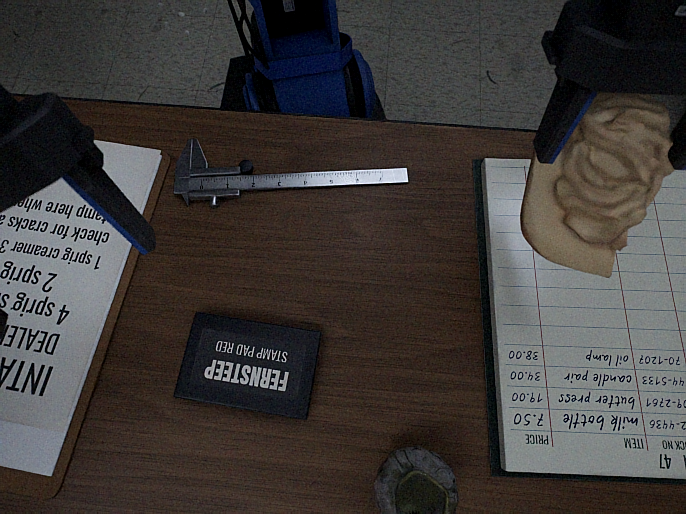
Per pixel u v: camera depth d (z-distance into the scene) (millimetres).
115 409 364
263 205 420
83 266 398
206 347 361
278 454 352
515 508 339
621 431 340
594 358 357
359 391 366
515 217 396
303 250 405
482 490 343
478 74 1404
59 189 422
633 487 342
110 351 379
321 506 341
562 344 361
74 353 374
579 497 340
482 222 408
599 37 192
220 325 367
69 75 1421
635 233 390
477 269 398
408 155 434
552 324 366
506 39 1445
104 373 373
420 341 378
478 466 348
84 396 365
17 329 381
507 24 1464
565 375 353
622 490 341
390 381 369
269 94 620
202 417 362
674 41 186
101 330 380
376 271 398
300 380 352
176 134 445
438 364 372
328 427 358
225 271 400
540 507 339
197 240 409
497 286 376
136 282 398
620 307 369
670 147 264
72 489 346
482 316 382
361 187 424
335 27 567
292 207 419
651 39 186
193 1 1511
